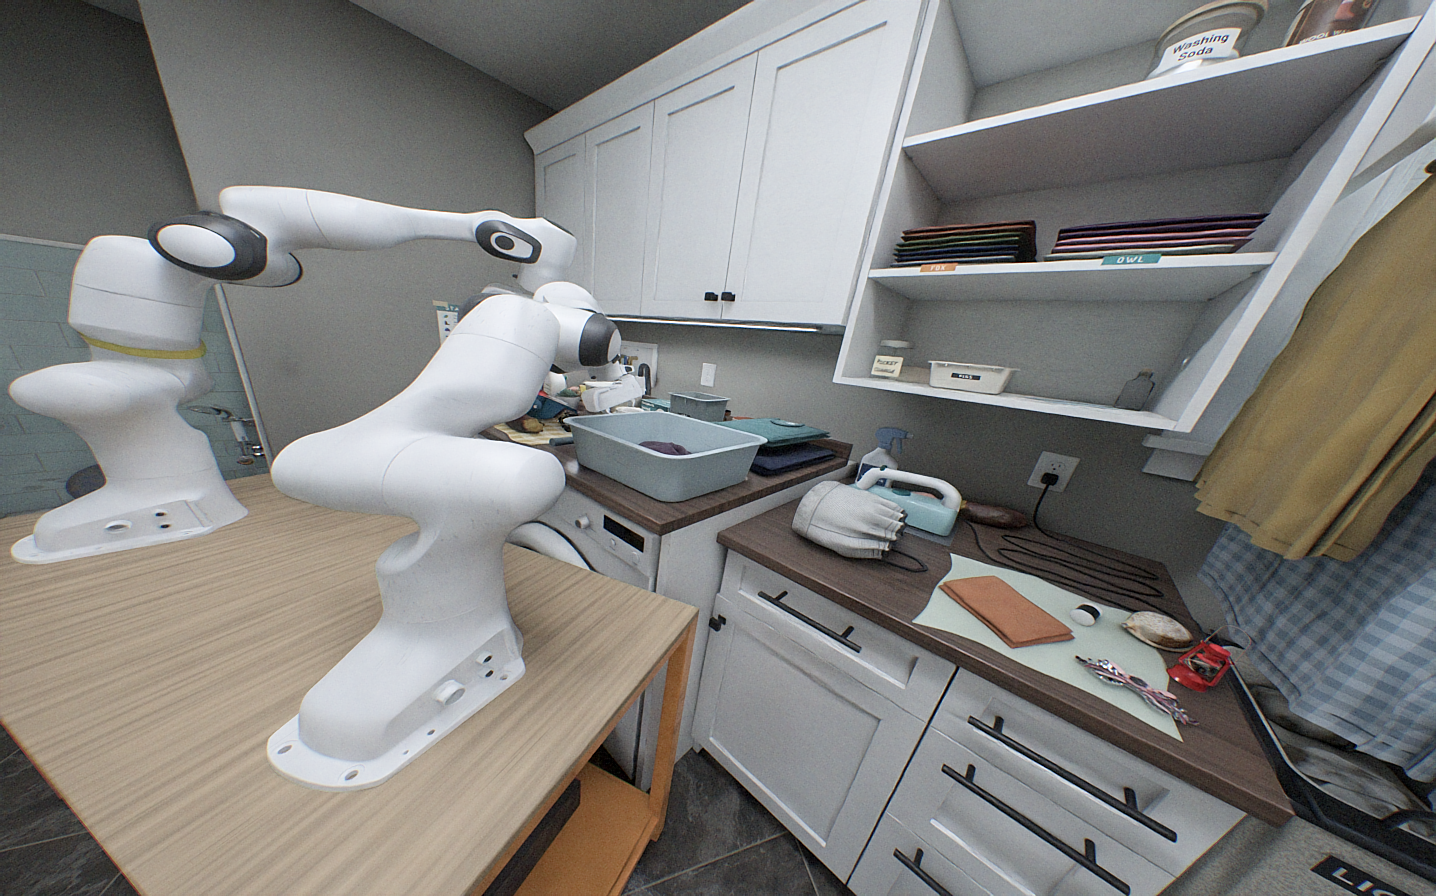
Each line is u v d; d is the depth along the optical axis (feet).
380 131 3.917
